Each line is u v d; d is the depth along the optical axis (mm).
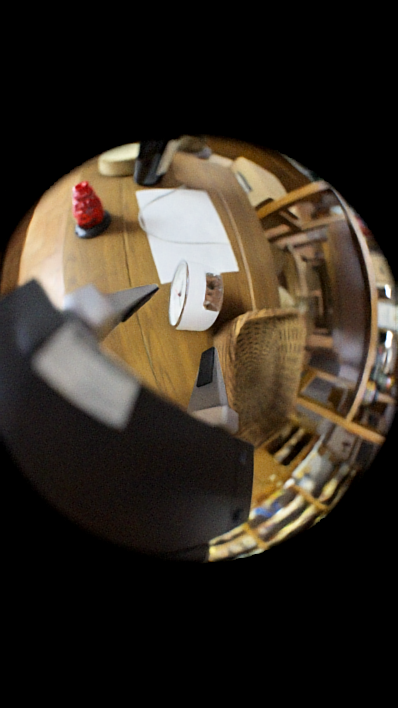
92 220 118
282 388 365
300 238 1385
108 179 100
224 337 211
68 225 115
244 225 251
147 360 234
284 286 1298
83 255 152
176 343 248
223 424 53
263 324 314
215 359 91
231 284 267
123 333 211
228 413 58
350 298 266
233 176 196
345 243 173
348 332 316
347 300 284
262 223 426
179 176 157
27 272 384
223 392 72
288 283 1027
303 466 1054
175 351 250
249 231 259
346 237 151
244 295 284
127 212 158
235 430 57
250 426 351
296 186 727
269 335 330
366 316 210
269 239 521
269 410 387
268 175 196
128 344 217
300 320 265
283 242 1210
